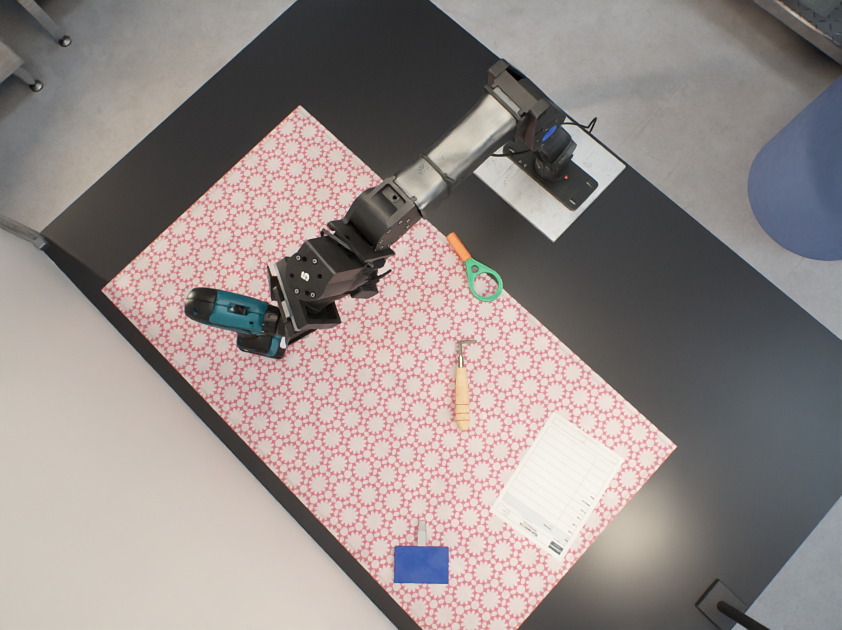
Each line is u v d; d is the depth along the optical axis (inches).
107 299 45.50
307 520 41.92
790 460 41.67
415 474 42.26
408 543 41.38
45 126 81.19
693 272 44.45
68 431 26.84
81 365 34.13
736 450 41.91
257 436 43.12
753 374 42.88
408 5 49.55
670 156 77.50
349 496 42.11
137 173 47.42
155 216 46.67
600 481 41.73
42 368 29.90
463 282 44.83
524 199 45.56
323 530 41.76
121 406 33.90
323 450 42.78
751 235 75.14
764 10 81.11
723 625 39.36
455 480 42.09
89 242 46.43
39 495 21.47
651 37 80.87
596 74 80.08
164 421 37.34
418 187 28.30
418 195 28.22
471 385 43.34
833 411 42.21
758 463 41.70
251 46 49.28
